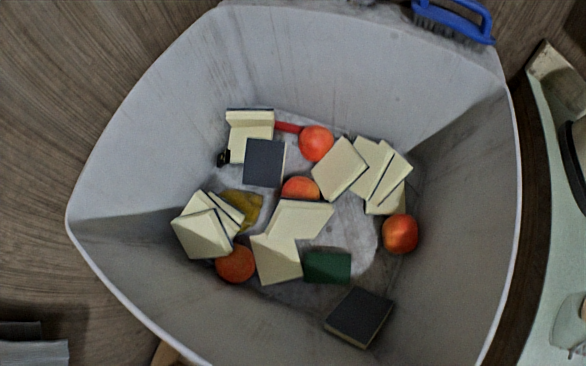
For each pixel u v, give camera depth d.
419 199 0.479
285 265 0.440
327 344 0.289
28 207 0.182
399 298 0.365
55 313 0.228
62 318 0.246
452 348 0.164
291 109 0.576
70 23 0.155
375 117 0.467
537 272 0.145
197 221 0.382
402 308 0.334
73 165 0.268
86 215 0.251
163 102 0.342
